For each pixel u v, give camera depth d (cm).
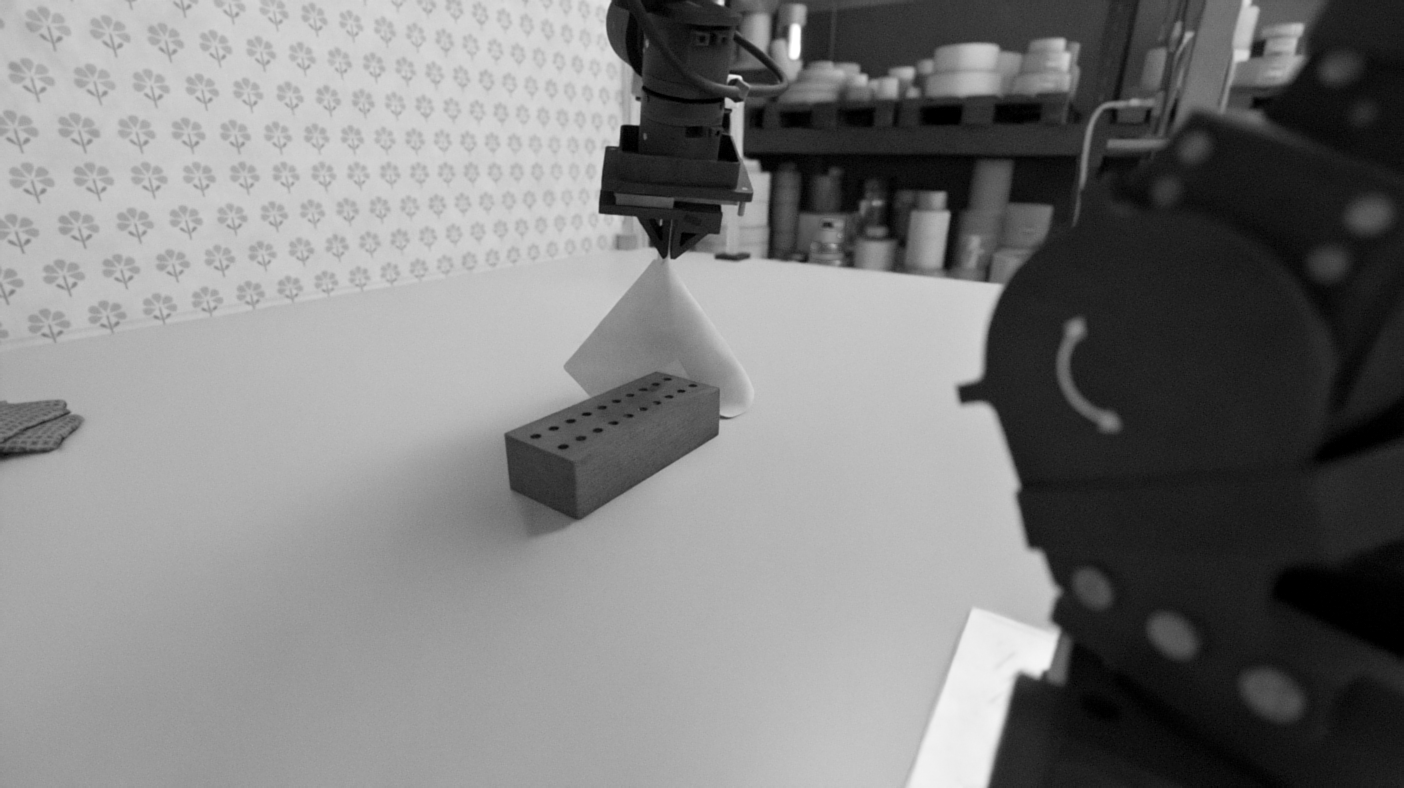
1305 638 12.7
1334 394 12.2
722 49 37.5
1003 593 30.8
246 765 21.5
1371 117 11.8
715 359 51.5
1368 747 11.8
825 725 23.4
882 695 24.8
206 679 25.0
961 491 40.4
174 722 23.1
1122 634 16.0
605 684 25.2
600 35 130.9
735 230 132.9
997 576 32.1
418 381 59.3
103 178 71.1
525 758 22.0
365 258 99.0
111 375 60.0
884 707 24.2
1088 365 15.0
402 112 99.0
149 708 23.6
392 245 102.3
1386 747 11.6
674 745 22.6
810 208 430.7
